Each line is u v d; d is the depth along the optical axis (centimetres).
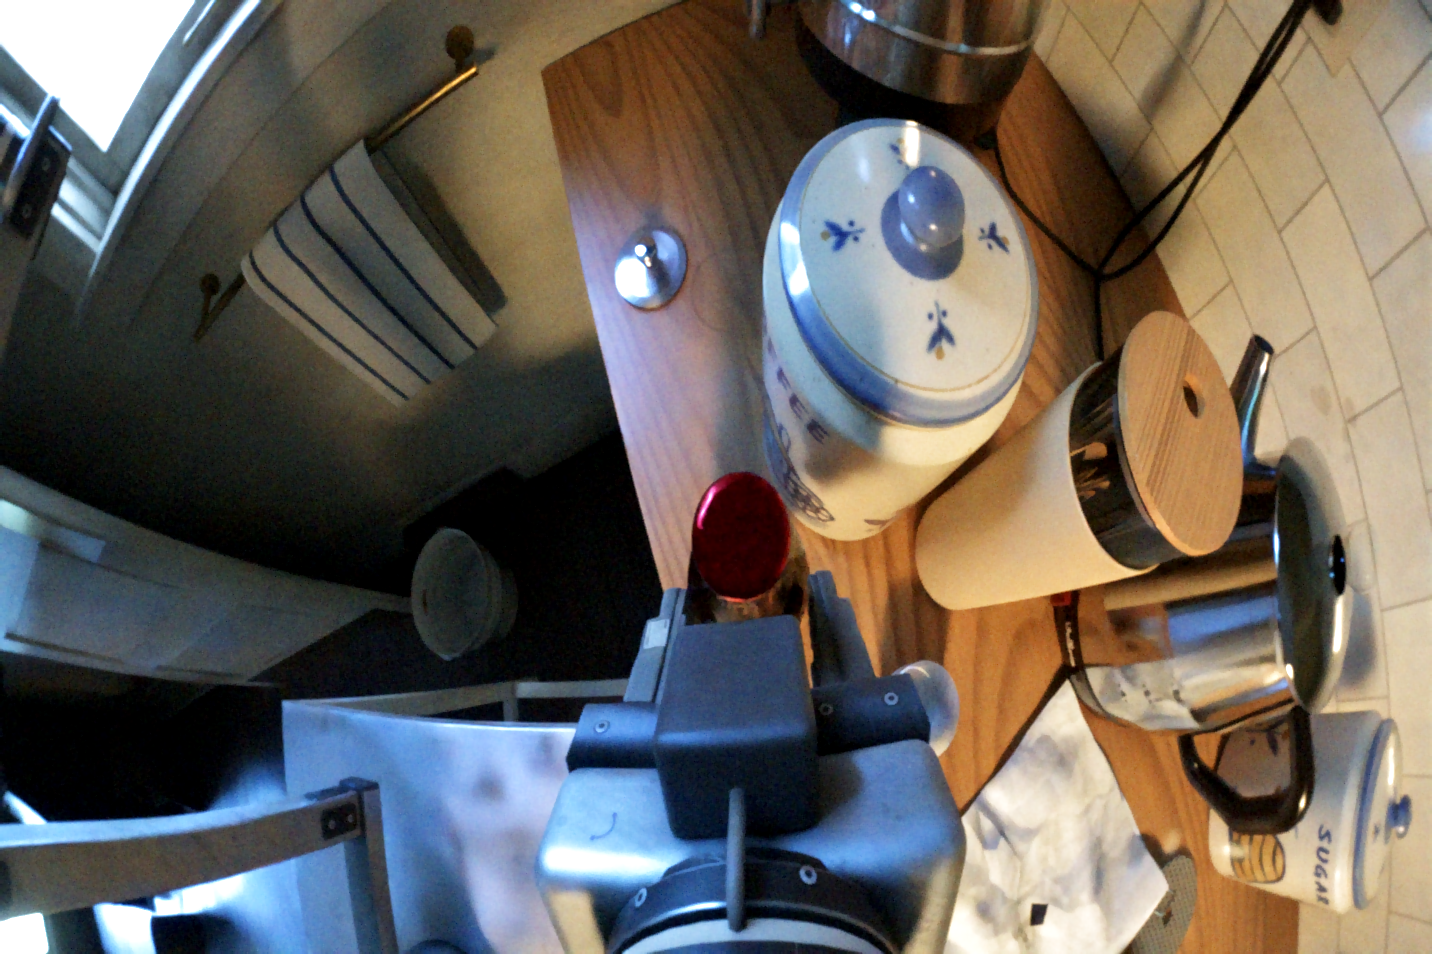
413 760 40.8
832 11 29.2
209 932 101.0
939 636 33.1
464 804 39.7
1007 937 26.3
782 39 46.9
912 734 10.3
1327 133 13.1
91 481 37.9
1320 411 20.8
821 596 18.2
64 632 32.6
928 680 32.4
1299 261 20.2
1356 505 17.1
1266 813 13.3
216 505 70.2
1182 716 19.1
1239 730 26.2
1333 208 14.8
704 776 8.2
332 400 72.9
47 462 25.7
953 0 23.5
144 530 41.8
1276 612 12.2
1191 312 35.7
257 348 54.1
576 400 116.9
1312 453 12.6
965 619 33.2
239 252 41.8
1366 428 15.2
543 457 128.5
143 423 43.6
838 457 21.3
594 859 8.4
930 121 32.2
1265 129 19.8
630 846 8.6
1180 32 25.1
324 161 42.7
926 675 32.5
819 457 22.9
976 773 30.7
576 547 129.9
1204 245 31.5
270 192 40.0
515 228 68.4
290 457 76.2
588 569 128.4
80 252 19.0
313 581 86.6
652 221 42.4
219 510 71.9
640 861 8.3
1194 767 20.9
